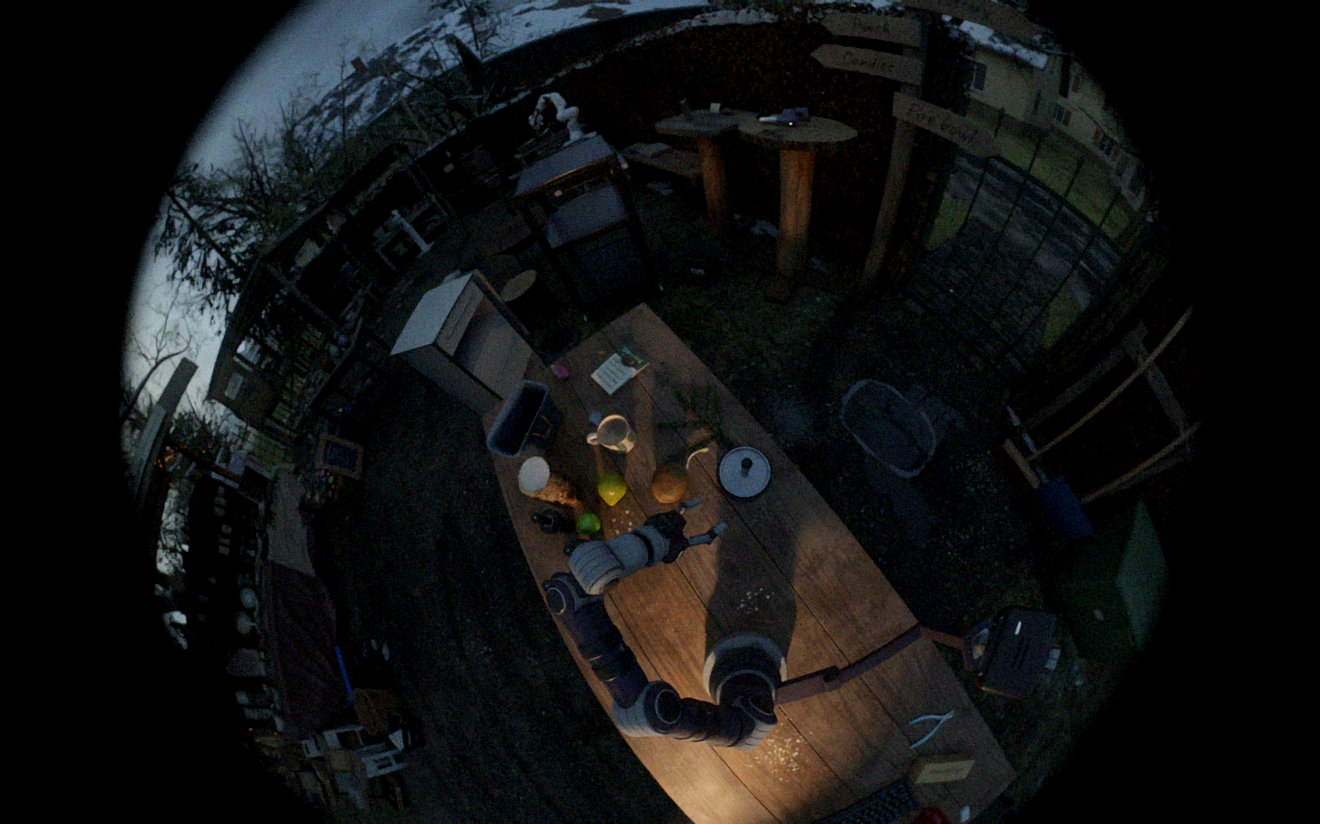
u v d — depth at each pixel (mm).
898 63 522
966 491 1074
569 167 1248
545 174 1298
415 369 1332
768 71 1281
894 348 1527
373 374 2315
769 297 1855
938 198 989
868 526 1172
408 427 2202
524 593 1375
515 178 3419
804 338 1690
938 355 1430
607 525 710
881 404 1409
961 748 211
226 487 937
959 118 493
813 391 1539
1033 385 947
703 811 315
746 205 2488
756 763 369
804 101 1264
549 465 640
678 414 805
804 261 1771
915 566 1018
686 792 353
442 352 1175
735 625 545
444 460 1916
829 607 513
